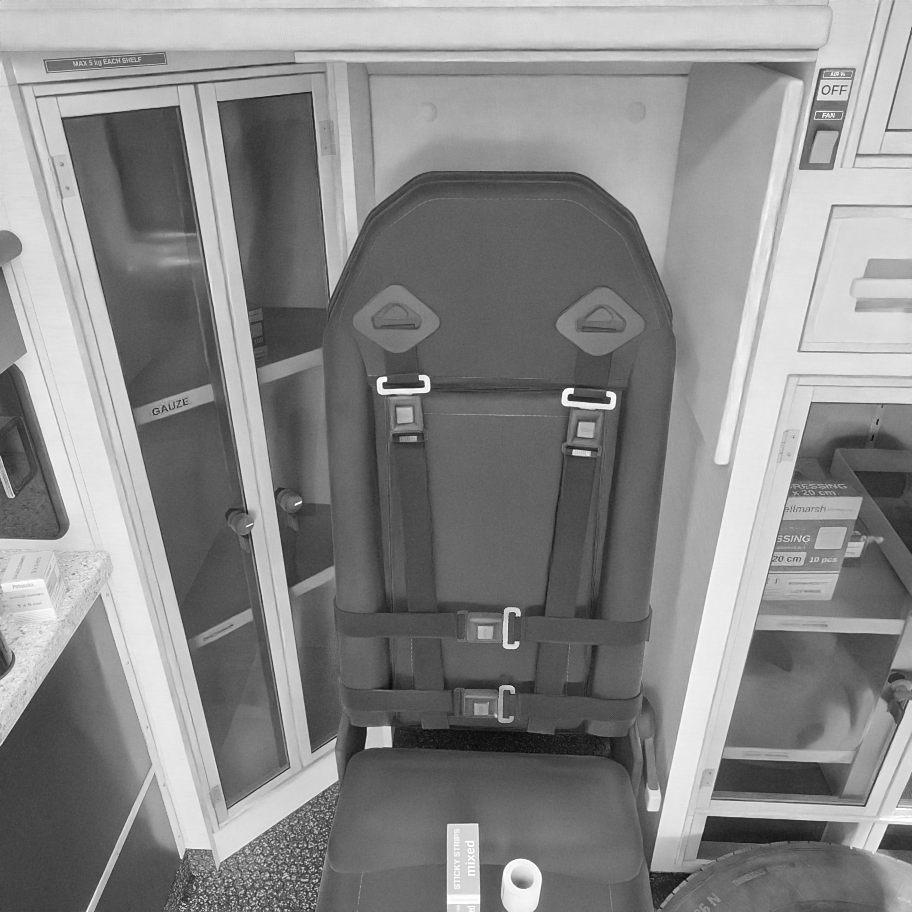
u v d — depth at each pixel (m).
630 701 1.314
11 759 1.033
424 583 1.255
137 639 1.344
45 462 1.159
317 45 0.841
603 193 1.102
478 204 1.059
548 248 1.068
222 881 1.665
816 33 0.809
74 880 1.200
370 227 1.089
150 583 1.303
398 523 1.258
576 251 1.068
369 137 1.397
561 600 1.252
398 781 1.270
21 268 1.016
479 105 1.377
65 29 0.845
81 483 1.184
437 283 1.091
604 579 1.261
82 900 1.226
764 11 0.802
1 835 1.016
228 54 1.069
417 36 0.830
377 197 1.467
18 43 0.855
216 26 0.835
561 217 1.057
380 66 1.334
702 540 1.259
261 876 1.673
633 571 1.220
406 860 1.194
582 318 1.096
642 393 1.127
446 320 1.110
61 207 0.999
